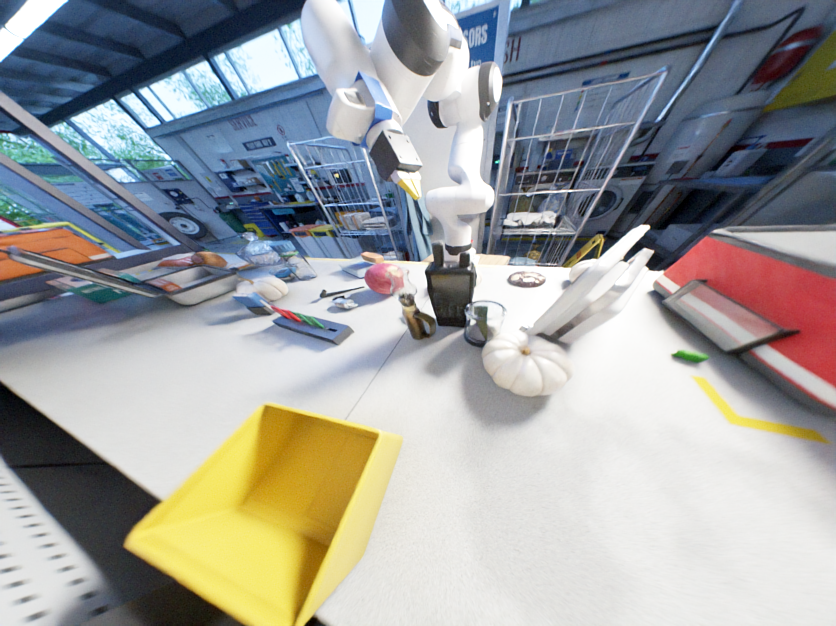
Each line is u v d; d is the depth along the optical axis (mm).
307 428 220
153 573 212
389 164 327
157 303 534
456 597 127
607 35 1771
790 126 1560
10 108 539
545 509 156
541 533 146
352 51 261
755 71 1583
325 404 246
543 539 143
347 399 249
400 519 158
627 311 346
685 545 136
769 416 196
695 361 250
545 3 1720
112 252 5067
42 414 471
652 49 1769
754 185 1288
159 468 202
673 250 1825
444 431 209
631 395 224
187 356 343
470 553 141
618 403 218
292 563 123
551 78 2042
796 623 111
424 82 313
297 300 482
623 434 193
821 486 154
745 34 1600
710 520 144
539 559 136
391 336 343
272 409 185
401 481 177
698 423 196
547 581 129
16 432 373
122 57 2940
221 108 3104
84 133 4306
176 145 3861
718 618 114
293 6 2116
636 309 349
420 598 127
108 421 251
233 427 231
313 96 2679
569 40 1840
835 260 291
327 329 341
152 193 3928
